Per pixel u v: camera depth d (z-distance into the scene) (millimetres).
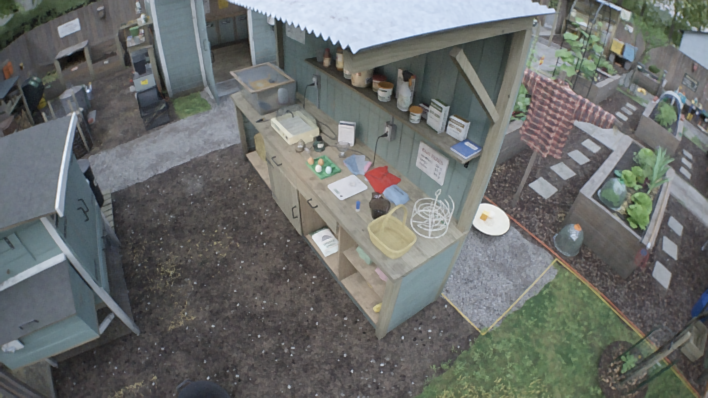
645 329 2129
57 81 5582
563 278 2673
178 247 2864
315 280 2691
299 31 2852
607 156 4313
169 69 4866
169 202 3303
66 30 5563
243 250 2889
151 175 3626
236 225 3108
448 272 2279
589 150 4396
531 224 3202
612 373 1865
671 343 1351
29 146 1582
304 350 2227
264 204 3335
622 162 3383
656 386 1665
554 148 2695
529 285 2638
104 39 6325
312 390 2001
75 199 1845
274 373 2078
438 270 2106
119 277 2538
